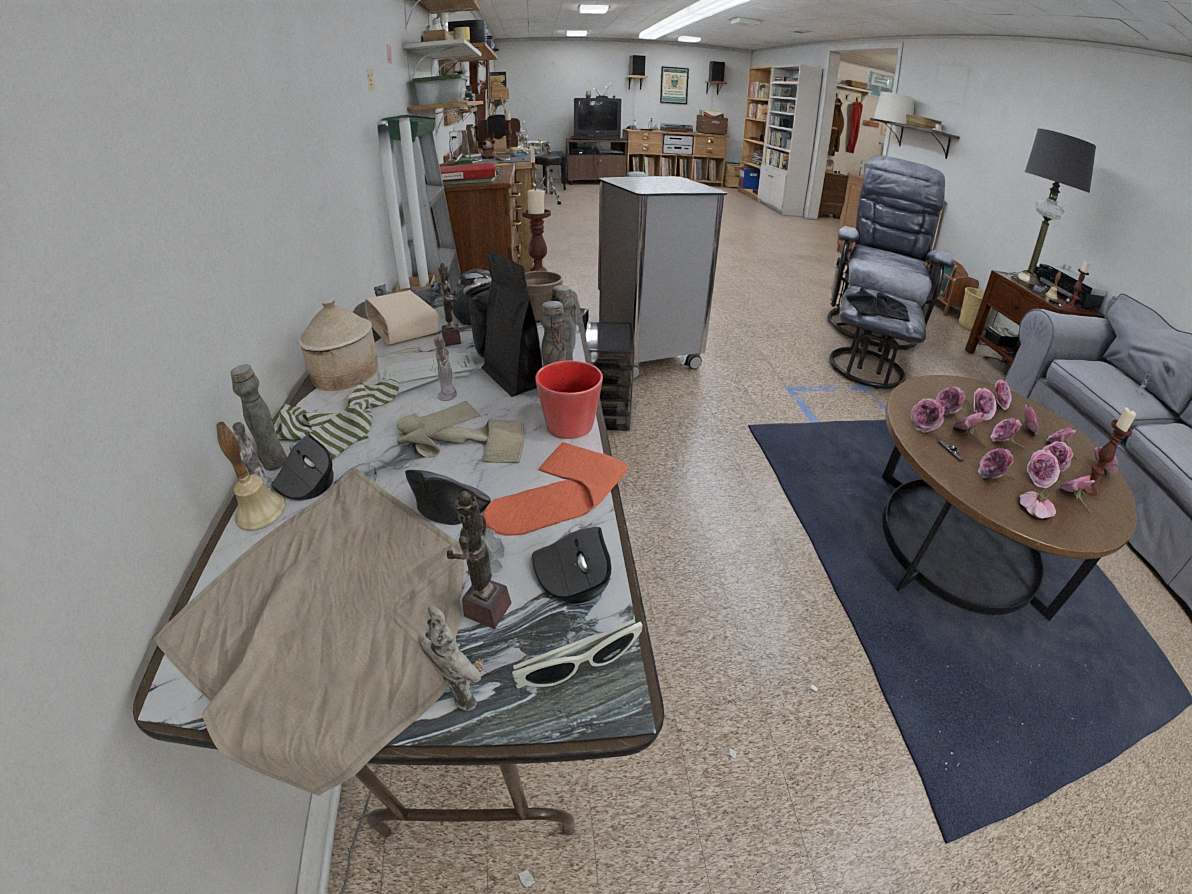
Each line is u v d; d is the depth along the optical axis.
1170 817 0.719
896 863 0.853
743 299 3.427
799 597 1.484
